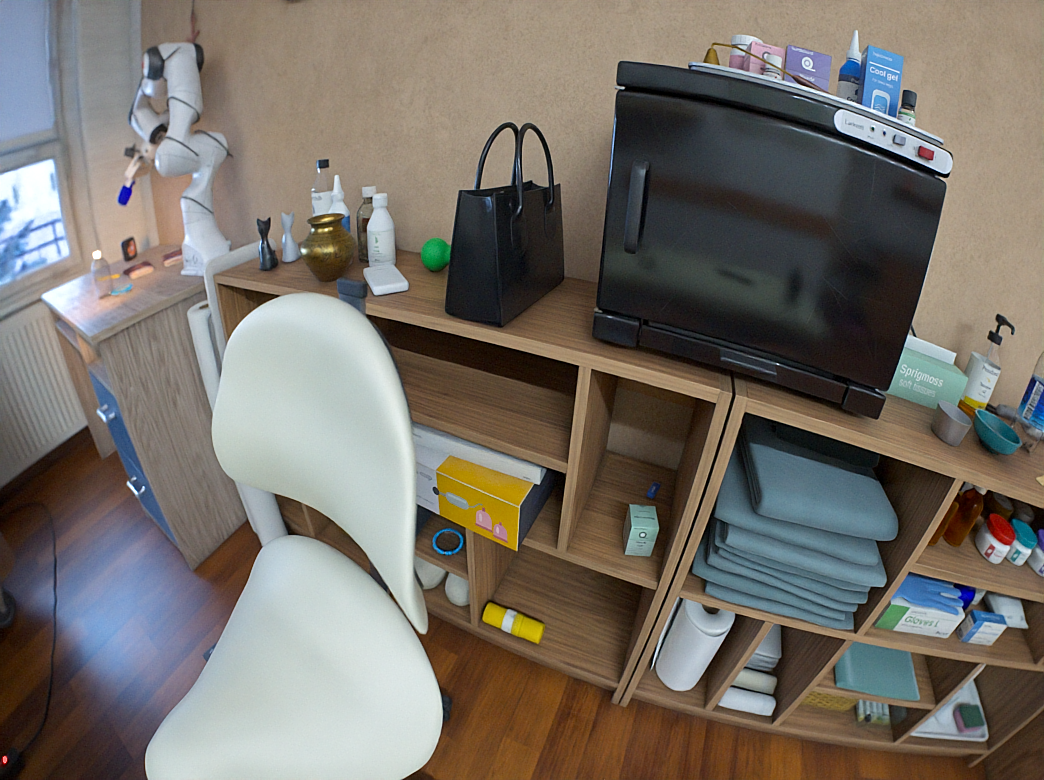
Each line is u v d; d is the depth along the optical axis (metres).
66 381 1.265
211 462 1.116
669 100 0.429
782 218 0.434
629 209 0.473
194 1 0.909
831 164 0.382
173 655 0.832
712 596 0.689
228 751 0.311
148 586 0.975
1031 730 0.468
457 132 0.849
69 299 0.908
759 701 0.791
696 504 0.615
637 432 0.992
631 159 0.478
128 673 0.738
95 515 1.126
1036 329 0.488
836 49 0.504
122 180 1.354
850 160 0.369
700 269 0.502
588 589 1.116
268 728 0.351
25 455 1.077
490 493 0.728
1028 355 0.515
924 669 0.652
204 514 1.107
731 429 0.545
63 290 1.007
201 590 1.025
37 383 1.114
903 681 0.638
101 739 0.570
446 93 0.817
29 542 0.916
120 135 1.262
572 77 0.717
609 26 0.647
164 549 1.105
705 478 0.591
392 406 0.335
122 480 1.308
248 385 0.449
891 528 0.539
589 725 0.887
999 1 0.300
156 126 1.037
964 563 0.480
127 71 1.166
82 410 1.257
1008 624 0.496
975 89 0.400
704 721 0.881
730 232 0.468
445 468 0.772
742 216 0.454
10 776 0.356
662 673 0.887
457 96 0.812
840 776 0.697
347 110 0.915
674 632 0.840
